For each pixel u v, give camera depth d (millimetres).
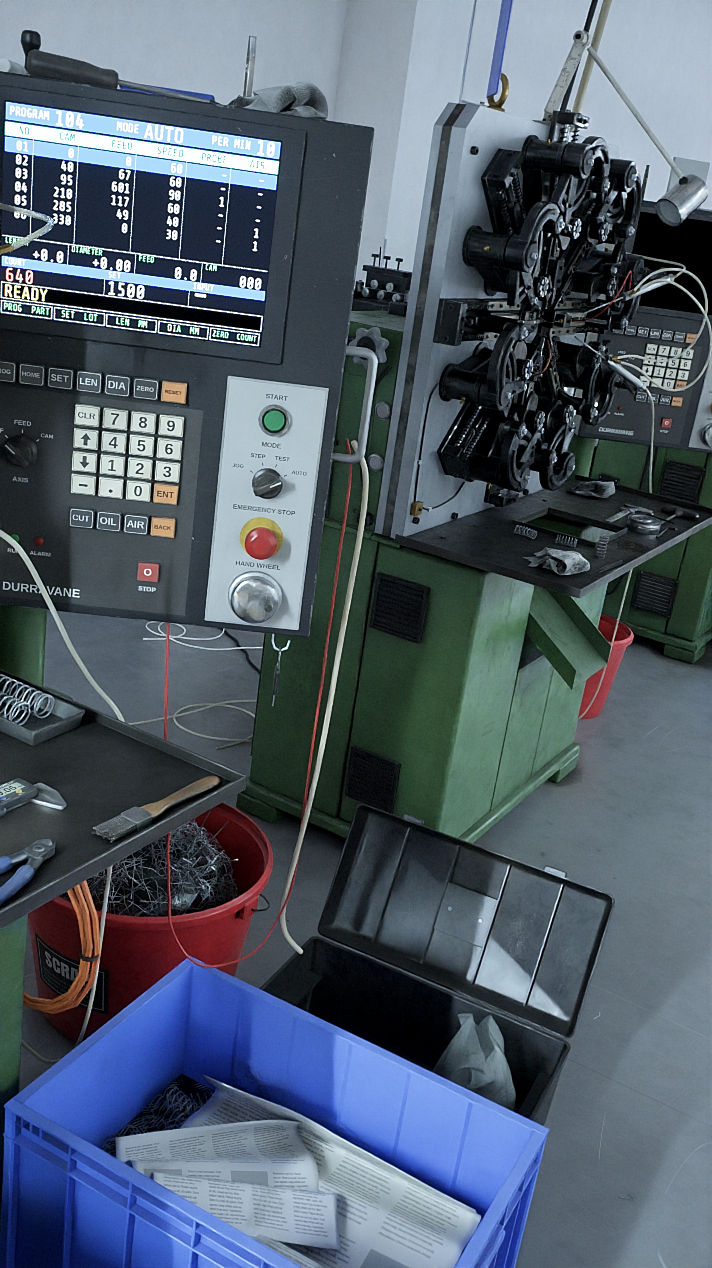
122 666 3658
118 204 1323
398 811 2704
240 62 5659
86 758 1421
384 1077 1704
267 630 1522
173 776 1408
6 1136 1532
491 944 2139
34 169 1306
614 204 2732
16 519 1451
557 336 2905
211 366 1398
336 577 1653
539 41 8151
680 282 3068
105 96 1289
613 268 2788
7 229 1327
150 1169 1587
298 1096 1795
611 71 9309
